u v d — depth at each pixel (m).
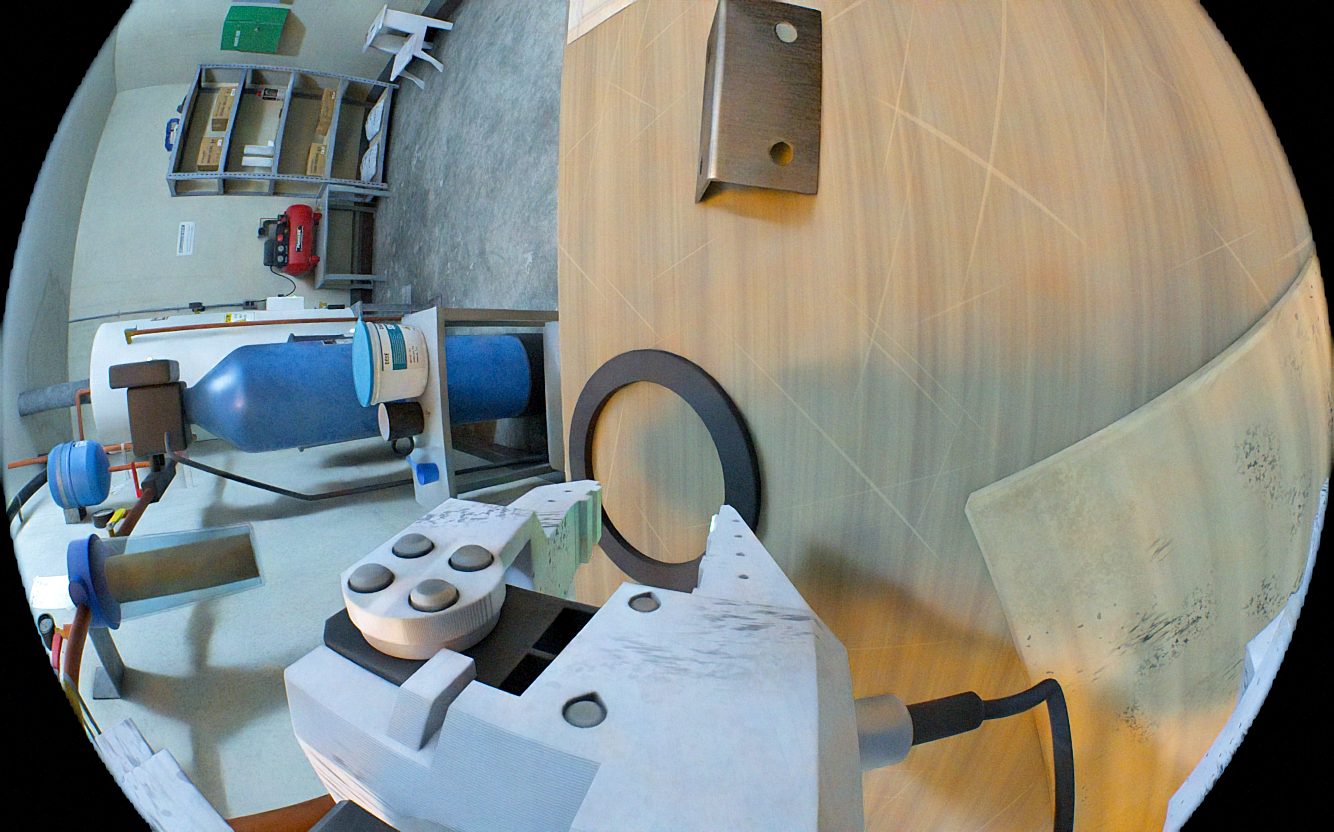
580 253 0.180
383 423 1.006
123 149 1.435
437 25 2.154
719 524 0.106
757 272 0.130
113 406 1.098
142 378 0.669
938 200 0.094
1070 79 0.065
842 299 0.114
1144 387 0.067
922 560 0.105
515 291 1.815
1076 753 0.065
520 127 1.721
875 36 0.095
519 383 1.511
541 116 1.618
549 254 1.639
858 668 0.118
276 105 2.445
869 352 0.111
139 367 0.660
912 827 0.103
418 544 0.058
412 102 2.666
